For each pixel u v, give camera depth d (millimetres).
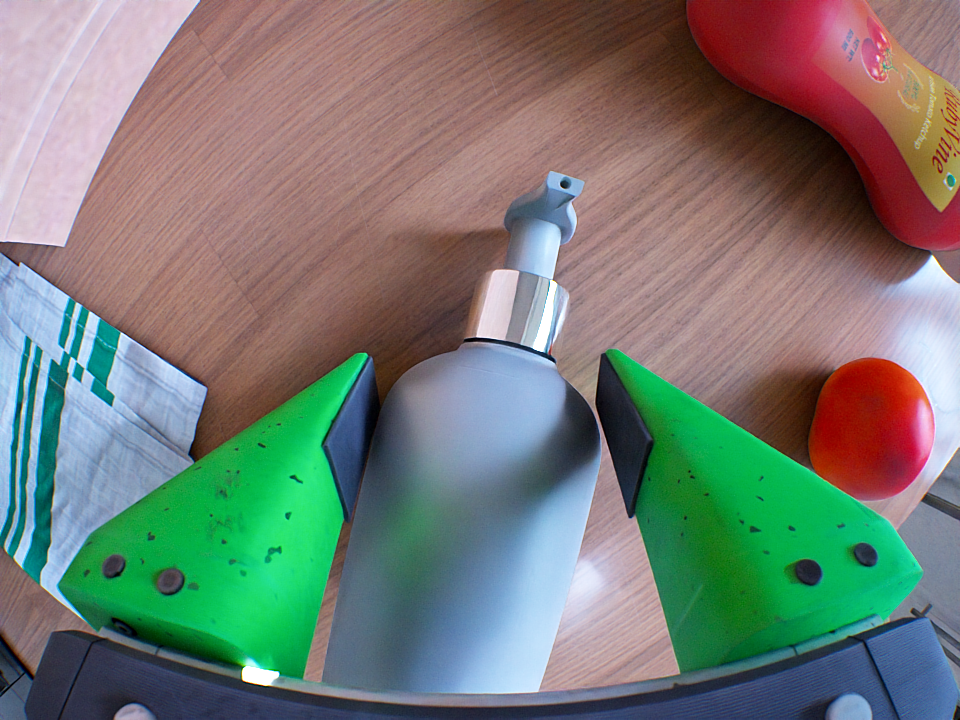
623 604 165
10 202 100
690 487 68
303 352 150
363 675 86
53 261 141
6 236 105
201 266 145
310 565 69
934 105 94
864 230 150
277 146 141
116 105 128
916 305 154
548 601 95
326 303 148
